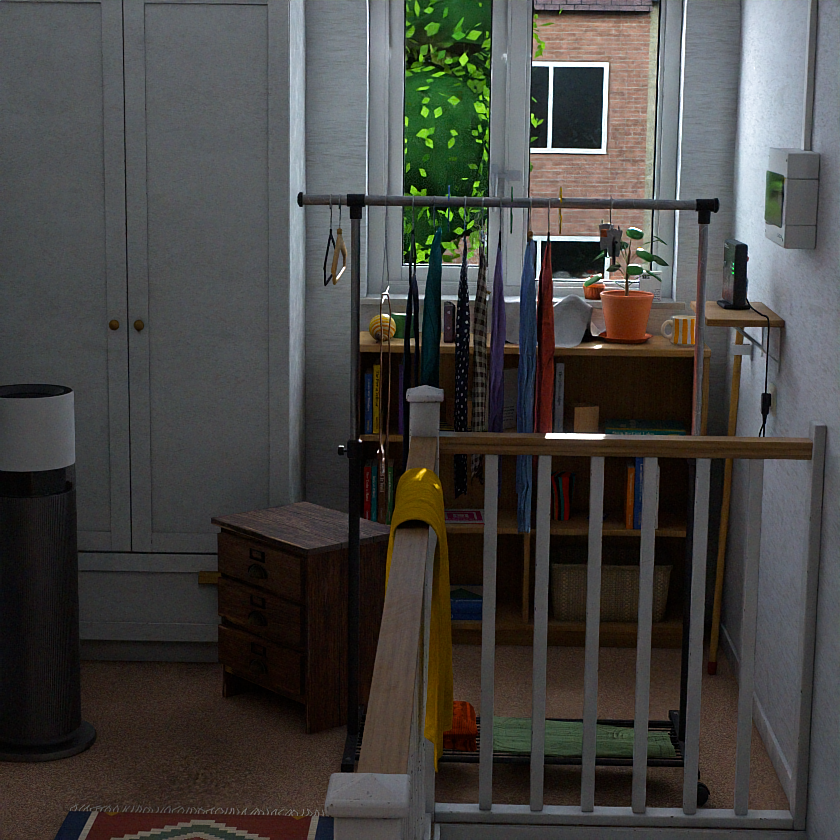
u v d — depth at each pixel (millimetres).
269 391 5633
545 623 4541
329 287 6145
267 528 5309
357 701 4930
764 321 5028
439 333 4720
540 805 4626
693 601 4523
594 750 4597
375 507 5990
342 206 6096
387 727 2487
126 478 5691
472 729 4839
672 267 6207
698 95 6005
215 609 5767
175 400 5651
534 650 4555
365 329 6167
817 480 4442
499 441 4448
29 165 5534
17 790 4795
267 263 5570
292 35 5533
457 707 4975
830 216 4419
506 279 6227
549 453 4457
